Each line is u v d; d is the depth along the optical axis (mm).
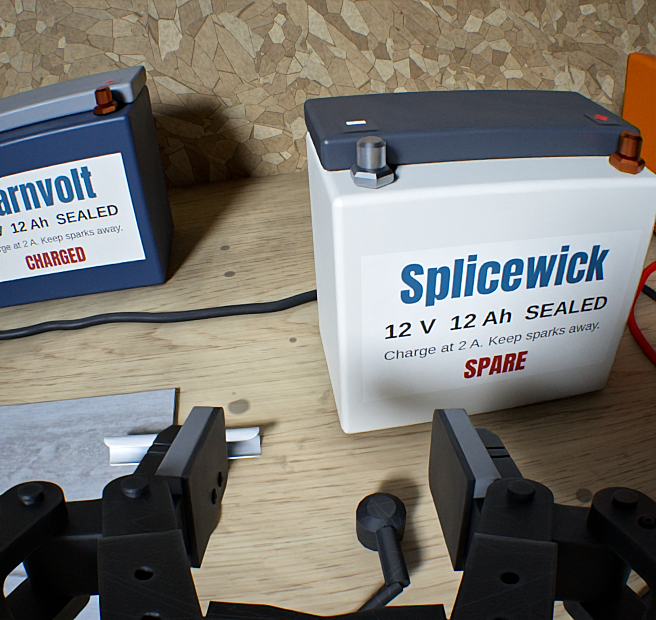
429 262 222
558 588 86
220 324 359
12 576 210
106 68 460
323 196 226
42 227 354
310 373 318
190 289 393
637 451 255
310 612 206
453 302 236
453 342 250
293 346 338
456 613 57
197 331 354
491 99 250
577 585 85
